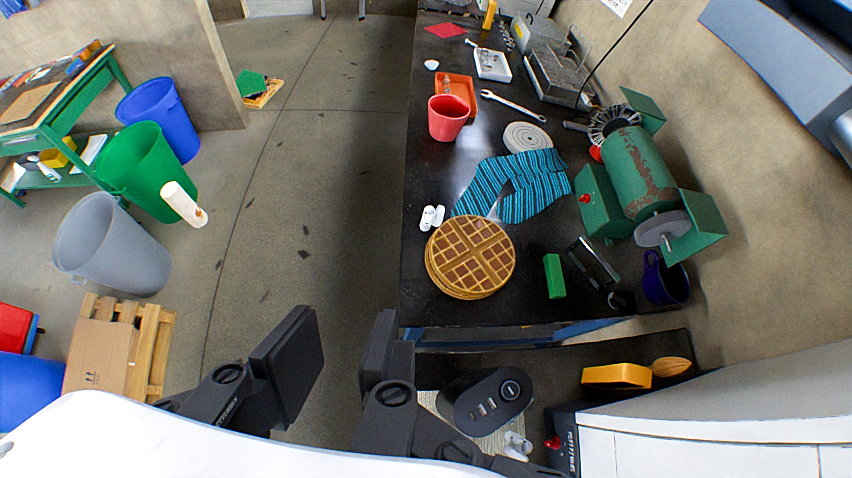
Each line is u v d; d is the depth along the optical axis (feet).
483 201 2.191
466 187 2.239
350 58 7.244
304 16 8.458
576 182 2.383
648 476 0.715
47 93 2.055
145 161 2.993
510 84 3.100
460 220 1.941
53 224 3.499
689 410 0.740
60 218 3.607
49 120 2.075
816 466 0.244
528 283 1.943
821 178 0.947
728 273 1.674
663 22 2.069
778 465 0.328
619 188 1.856
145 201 3.428
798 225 1.122
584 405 1.380
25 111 1.833
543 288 1.943
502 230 1.953
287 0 9.214
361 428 0.177
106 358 2.500
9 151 1.999
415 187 2.161
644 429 0.804
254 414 0.215
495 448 1.410
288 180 5.038
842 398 0.283
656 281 1.851
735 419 0.494
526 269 1.991
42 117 1.911
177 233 4.154
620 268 2.135
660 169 1.632
